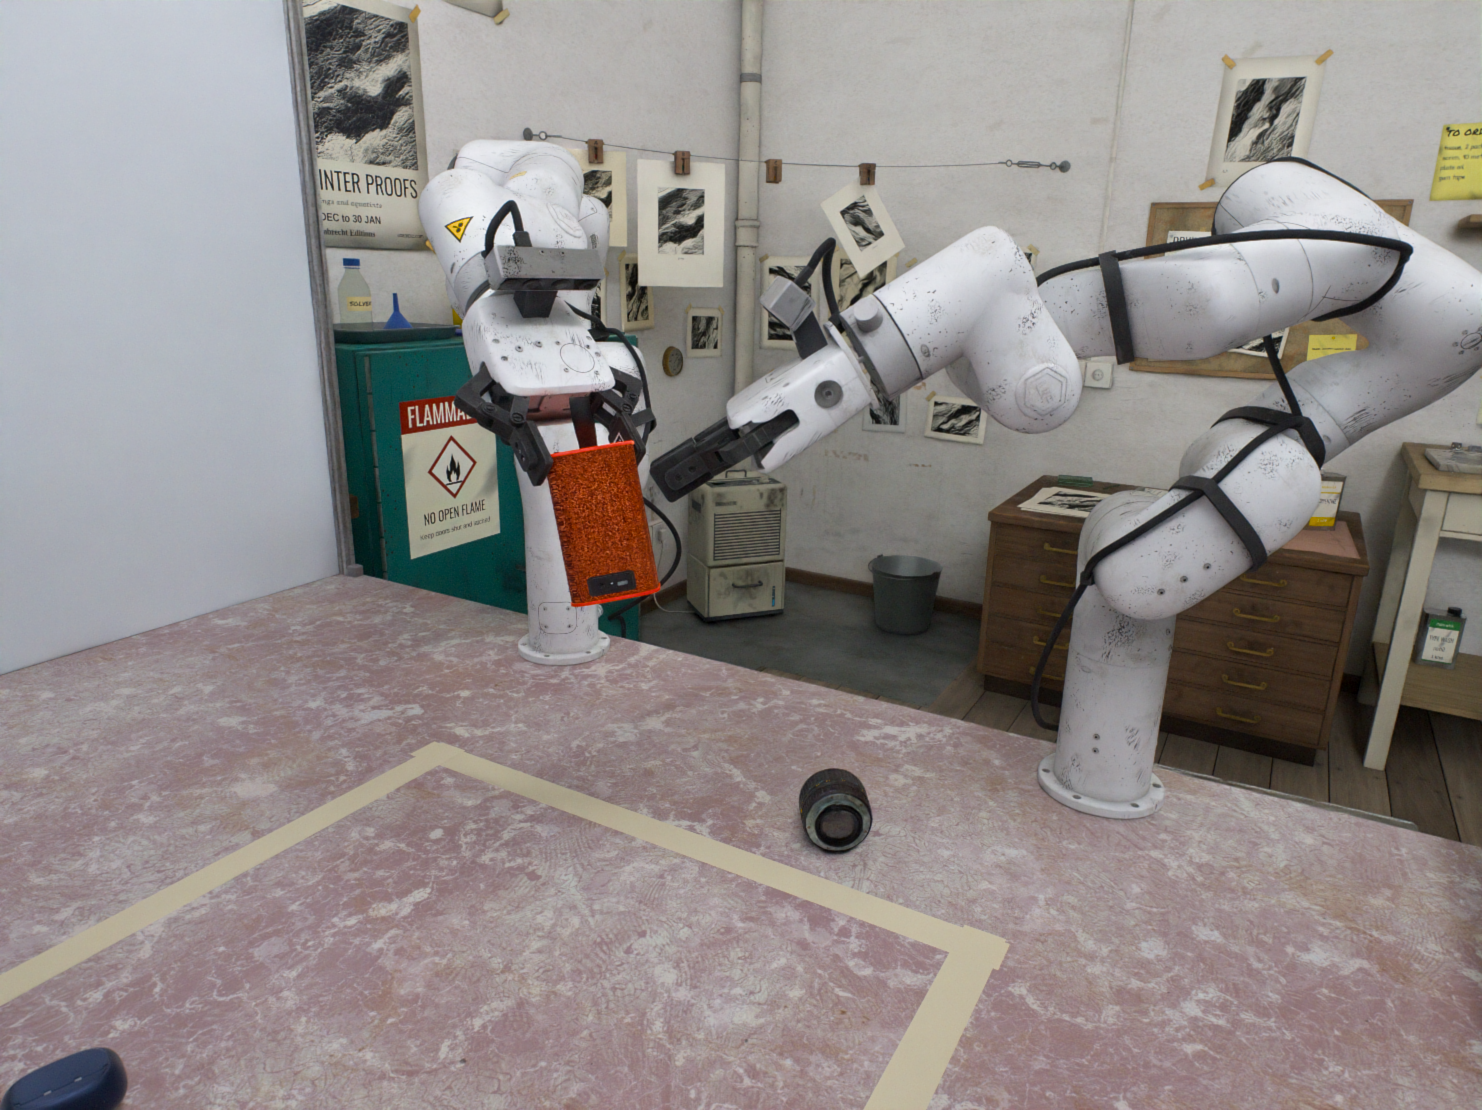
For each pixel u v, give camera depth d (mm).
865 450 3942
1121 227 3272
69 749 1022
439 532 2131
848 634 3640
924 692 3147
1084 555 927
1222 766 2715
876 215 3199
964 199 3512
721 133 3752
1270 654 2646
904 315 679
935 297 675
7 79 1108
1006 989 711
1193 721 2859
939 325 678
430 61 2526
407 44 2455
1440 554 3029
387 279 2519
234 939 743
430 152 2573
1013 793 983
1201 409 3277
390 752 1033
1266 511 782
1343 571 2525
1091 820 938
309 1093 607
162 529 1348
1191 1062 649
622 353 1233
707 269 3108
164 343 1310
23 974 701
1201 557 802
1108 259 757
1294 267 696
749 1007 687
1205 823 938
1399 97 2820
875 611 3720
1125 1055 653
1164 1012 693
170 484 1348
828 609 3905
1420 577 2558
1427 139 2810
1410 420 2987
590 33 3029
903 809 948
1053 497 3177
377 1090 610
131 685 1179
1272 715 2707
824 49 3645
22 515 1192
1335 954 758
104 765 992
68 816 900
